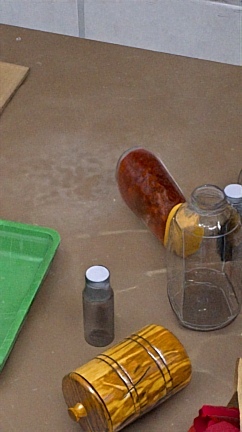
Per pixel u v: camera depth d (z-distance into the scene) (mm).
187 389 1204
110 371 1128
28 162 1507
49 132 1555
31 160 1510
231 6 1602
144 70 1656
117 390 1119
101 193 1452
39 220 1418
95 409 1117
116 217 1416
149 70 1656
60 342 1262
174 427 1168
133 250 1369
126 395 1123
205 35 1648
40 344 1262
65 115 1582
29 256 1359
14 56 1700
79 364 1237
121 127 1555
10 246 1362
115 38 1712
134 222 1407
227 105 1582
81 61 1682
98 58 1686
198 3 1618
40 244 1346
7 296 1315
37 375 1228
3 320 1286
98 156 1510
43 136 1548
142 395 1131
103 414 1110
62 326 1280
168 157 1501
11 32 1751
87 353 1248
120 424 1128
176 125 1553
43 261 1297
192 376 1217
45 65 1678
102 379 1122
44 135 1550
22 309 1241
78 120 1572
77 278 1337
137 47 1707
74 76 1653
